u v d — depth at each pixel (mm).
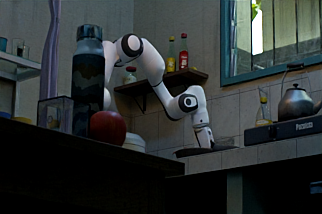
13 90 4330
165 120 4708
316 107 3617
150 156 1686
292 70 4123
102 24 4890
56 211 1959
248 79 4300
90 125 1682
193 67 4472
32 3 4532
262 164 3473
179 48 4744
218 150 3713
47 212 1983
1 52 3965
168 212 3997
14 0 4445
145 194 1703
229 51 4513
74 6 4753
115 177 1650
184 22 4755
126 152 1639
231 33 4532
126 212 1657
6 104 4297
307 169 3551
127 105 4932
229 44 4523
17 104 4305
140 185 1697
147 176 1715
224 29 4524
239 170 3555
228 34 4531
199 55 4618
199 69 4597
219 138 4386
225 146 3708
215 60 4522
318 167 3503
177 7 4821
